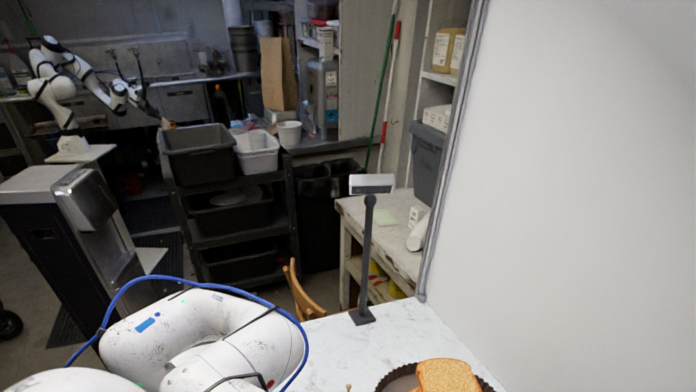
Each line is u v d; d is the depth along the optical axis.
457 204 0.801
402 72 2.176
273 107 2.713
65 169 1.531
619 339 0.538
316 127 2.591
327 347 0.920
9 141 3.816
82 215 1.463
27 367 2.253
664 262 0.459
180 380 0.338
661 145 0.431
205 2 3.659
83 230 1.517
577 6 0.478
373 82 2.292
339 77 2.223
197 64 3.949
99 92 2.476
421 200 1.798
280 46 2.432
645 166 0.452
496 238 0.718
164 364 0.514
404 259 1.449
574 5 0.481
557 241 0.593
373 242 1.579
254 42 3.551
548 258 0.617
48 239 1.521
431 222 0.877
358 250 2.097
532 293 0.669
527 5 0.540
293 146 2.421
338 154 2.568
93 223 1.505
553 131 0.552
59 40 3.518
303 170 2.461
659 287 0.472
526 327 0.703
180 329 0.501
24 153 3.512
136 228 3.499
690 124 0.402
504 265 0.716
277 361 0.381
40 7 3.344
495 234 0.717
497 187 0.682
